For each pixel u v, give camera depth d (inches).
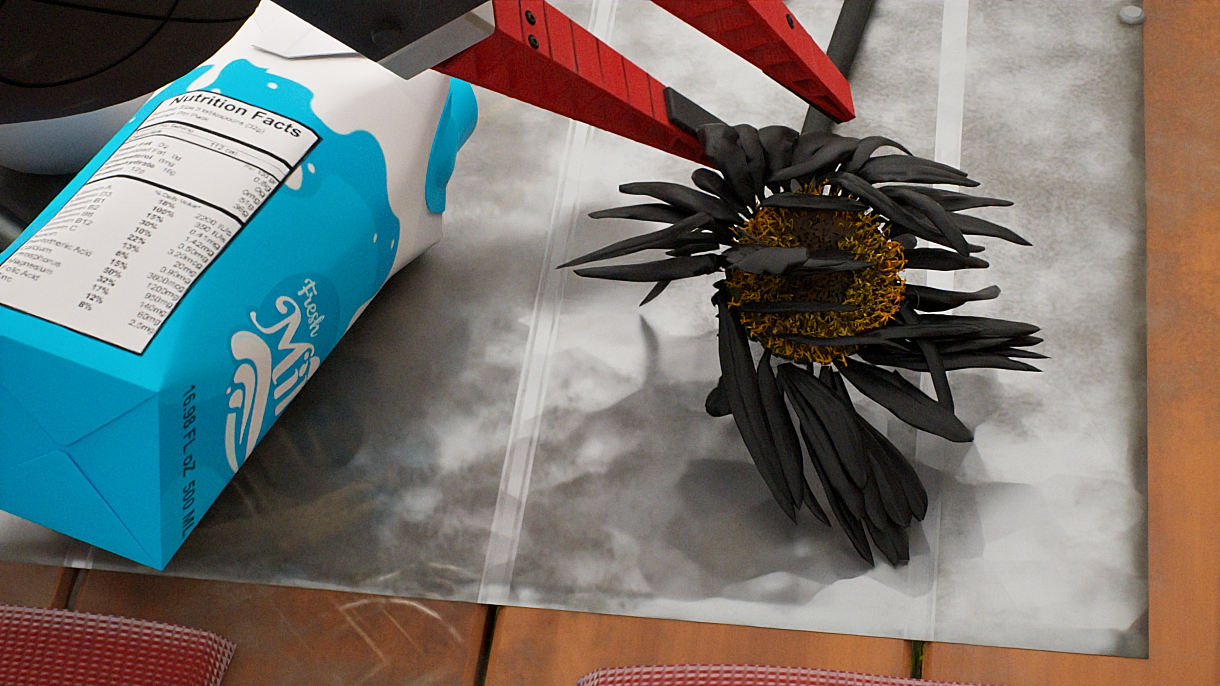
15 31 16.77
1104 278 30.62
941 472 28.79
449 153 29.94
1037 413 29.32
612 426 29.20
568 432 29.15
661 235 28.10
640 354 29.88
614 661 27.20
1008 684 27.01
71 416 26.32
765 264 27.40
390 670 27.13
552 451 28.98
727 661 27.20
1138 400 29.44
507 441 29.07
